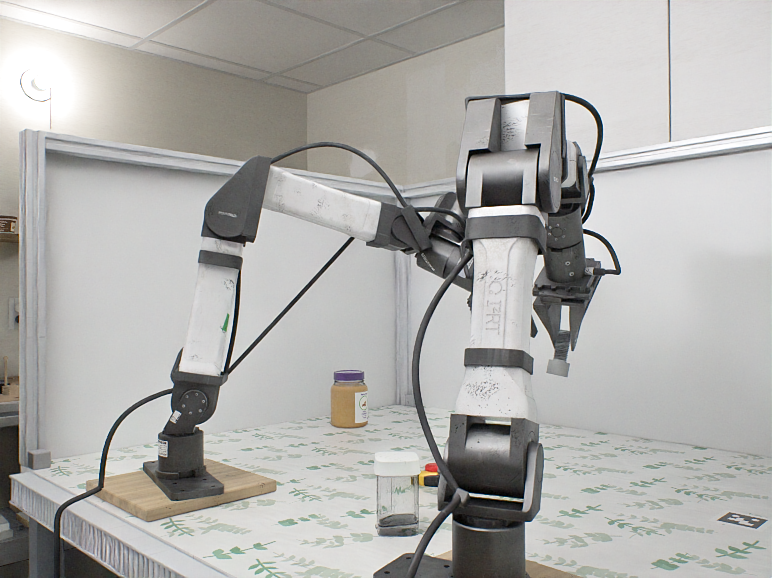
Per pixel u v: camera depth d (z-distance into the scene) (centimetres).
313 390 158.8
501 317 62.0
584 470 109.5
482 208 65.5
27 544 190.9
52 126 257.4
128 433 128.5
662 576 68.2
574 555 73.8
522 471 57.7
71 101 262.2
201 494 90.2
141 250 130.7
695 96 144.6
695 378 126.5
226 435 138.8
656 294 131.8
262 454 121.9
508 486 58.6
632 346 135.1
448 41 271.6
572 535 79.9
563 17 166.9
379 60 293.0
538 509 59.4
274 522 85.1
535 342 150.9
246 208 96.7
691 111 145.1
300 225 156.8
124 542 79.7
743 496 94.9
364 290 170.2
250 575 69.0
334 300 163.5
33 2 233.6
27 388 113.8
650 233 132.6
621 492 97.2
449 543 77.6
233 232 96.3
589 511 88.7
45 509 98.4
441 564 64.7
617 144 156.9
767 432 117.9
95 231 124.7
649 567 70.4
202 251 96.7
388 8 240.1
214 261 96.8
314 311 159.3
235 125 312.0
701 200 125.9
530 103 67.9
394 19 249.7
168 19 248.5
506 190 65.4
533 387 151.3
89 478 106.4
